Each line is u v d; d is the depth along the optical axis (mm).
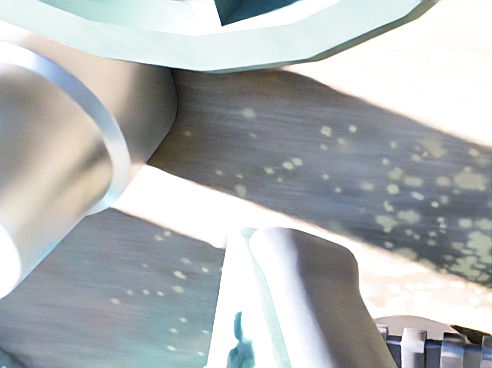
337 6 76
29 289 166
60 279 162
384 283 152
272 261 69
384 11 76
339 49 81
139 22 81
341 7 76
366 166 133
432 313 156
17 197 93
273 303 63
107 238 153
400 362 135
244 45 80
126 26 80
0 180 92
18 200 93
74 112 104
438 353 132
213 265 154
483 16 112
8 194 92
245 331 62
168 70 124
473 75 119
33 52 102
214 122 131
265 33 79
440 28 114
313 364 55
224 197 142
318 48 79
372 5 76
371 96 123
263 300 63
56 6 80
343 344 58
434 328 152
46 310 170
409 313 157
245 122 130
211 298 161
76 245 155
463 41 115
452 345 129
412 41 116
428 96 122
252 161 135
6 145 94
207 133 132
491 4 111
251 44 80
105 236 152
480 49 116
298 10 78
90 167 106
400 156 131
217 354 76
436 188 134
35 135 98
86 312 169
